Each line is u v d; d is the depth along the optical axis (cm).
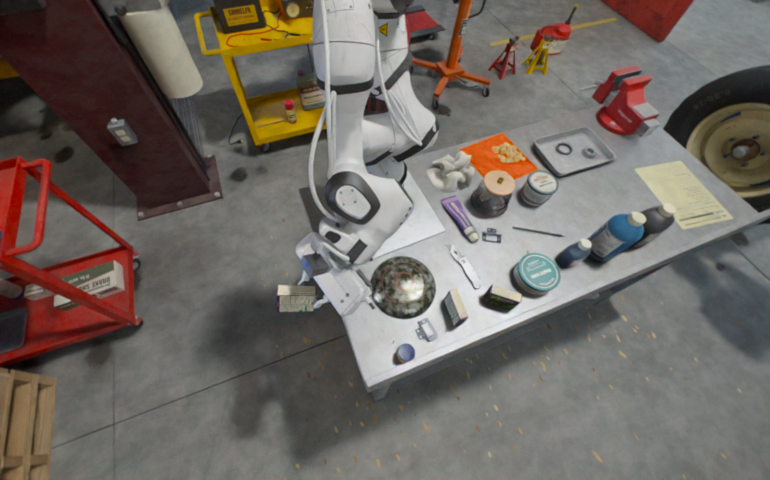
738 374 177.0
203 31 320.3
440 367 157.1
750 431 163.5
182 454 150.1
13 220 114.0
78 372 165.5
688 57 329.3
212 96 273.3
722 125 162.0
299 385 166.3
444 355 84.7
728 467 155.5
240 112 264.9
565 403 166.7
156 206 214.2
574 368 175.4
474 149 132.0
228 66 180.3
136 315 180.8
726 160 166.2
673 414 166.0
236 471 147.7
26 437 139.7
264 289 191.0
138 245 202.1
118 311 155.1
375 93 76.6
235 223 212.6
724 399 170.5
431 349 92.4
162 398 161.1
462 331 95.2
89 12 126.0
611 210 119.3
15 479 132.3
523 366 174.9
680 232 115.6
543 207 118.8
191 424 156.1
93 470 145.9
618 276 96.0
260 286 191.8
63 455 148.3
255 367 169.7
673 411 166.7
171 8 337.9
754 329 190.0
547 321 170.3
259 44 177.5
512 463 153.1
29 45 127.3
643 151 135.1
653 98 294.1
